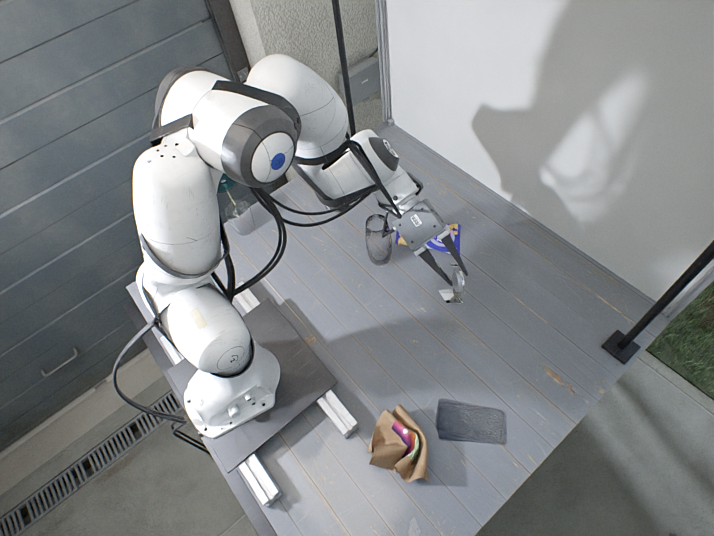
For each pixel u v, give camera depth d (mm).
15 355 1683
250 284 782
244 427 976
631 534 1554
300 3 1385
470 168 1360
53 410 1985
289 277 1239
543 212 1220
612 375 1003
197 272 646
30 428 1960
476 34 1044
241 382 921
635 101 841
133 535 1711
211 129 543
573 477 1671
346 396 1039
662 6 715
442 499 902
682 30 712
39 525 1763
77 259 1611
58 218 1474
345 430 957
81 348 1875
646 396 1804
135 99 1404
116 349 2014
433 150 1457
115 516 1755
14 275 1492
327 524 898
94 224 1572
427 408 1005
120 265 1750
